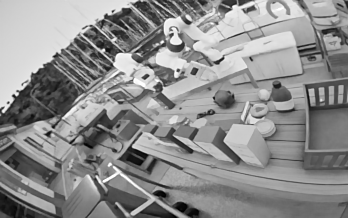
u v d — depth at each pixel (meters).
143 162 1.936
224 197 1.063
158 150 0.877
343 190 0.175
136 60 0.964
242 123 0.618
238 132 0.382
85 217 0.582
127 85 4.875
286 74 1.731
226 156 0.467
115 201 0.767
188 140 0.544
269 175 0.399
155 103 1.660
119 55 1.151
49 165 4.017
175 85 1.758
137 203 0.958
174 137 0.647
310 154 0.254
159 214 0.950
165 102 1.196
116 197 0.855
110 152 1.812
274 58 1.627
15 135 3.817
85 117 2.004
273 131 0.505
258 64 1.836
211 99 0.999
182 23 0.959
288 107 0.523
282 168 0.389
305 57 1.785
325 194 0.216
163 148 0.867
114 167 1.105
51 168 4.036
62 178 3.568
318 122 0.410
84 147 4.619
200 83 1.398
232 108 0.799
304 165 0.312
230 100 0.768
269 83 1.915
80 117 1.972
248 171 0.460
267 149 0.428
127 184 1.900
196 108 1.020
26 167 3.788
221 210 0.963
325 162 0.294
